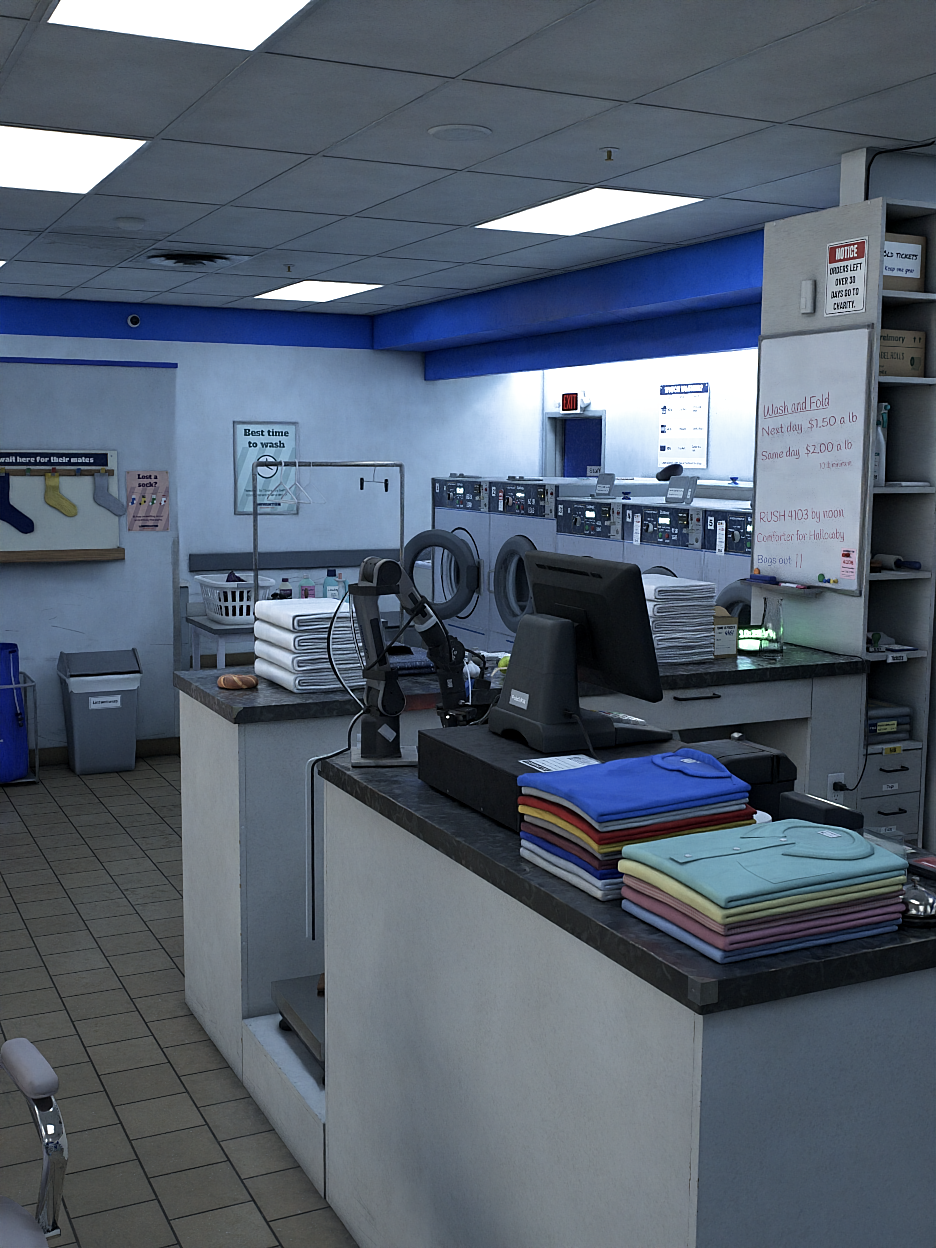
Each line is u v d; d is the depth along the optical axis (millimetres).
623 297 7980
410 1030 2731
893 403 4901
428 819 2586
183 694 4225
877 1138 1987
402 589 3025
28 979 4577
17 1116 3641
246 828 3752
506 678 2788
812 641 4903
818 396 4799
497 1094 2390
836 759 4639
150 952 4831
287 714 3748
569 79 4110
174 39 3719
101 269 8604
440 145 5017
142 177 5658
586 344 9274
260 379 11051
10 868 5778
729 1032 1843
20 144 5030
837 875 1933
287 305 10679
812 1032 1908
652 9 3453
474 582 9389
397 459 11648
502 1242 2401
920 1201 2041
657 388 10565
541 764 2551
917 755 4848
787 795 2399
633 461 10916
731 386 9733
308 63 3962
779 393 4987
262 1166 3398
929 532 4774
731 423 9754
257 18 3532
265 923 3809
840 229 4672
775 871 1927
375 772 2959
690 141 4918
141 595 7770
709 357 9950
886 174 5048
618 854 2134
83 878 5652
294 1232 3113
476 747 2694
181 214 6548
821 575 4814
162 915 5214
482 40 3726
